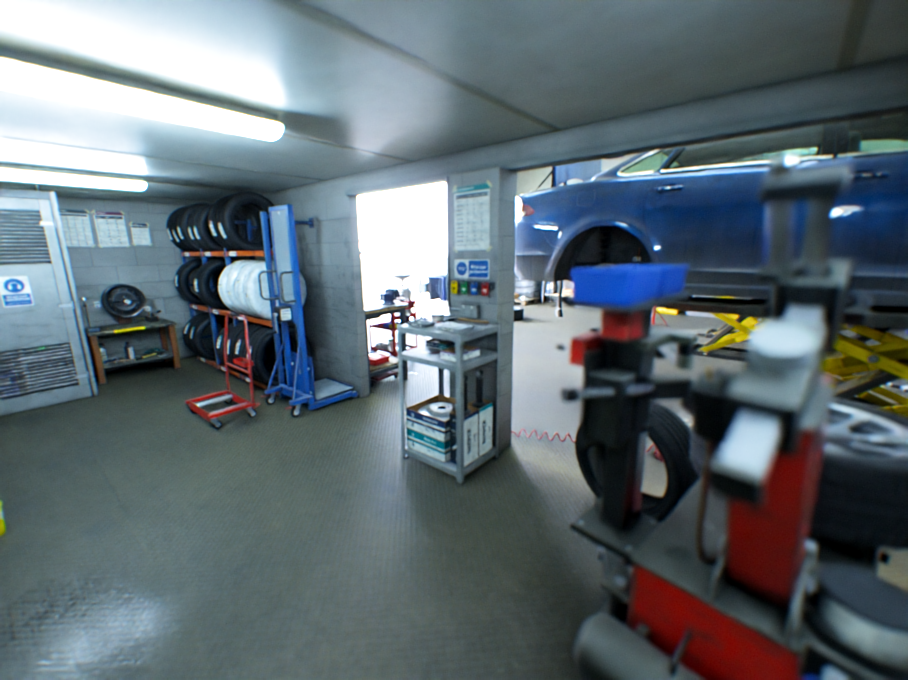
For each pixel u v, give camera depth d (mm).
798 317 832
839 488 1086
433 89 1713
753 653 1021
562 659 1486
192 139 2409
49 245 3901
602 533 1384
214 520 2288
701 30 1276
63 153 2691
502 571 1894
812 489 874
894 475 1039
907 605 913
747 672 1039
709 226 2796
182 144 2517
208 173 3454
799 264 880
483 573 1884
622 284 1044
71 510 2399
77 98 1470
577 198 3373
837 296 801
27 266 3812
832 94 1615
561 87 1714
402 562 1959
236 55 1389
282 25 1209
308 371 3856
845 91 1590
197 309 5873
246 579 1872
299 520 2276
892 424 1320
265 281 3985
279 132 2010
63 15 1140
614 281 1058
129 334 5298
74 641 1586
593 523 1434
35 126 2118
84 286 4897
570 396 1167
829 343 860
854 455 1129
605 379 1211
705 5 1143
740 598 1084
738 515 940
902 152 2242
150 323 5144
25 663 1503
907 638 861
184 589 1822
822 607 974
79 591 1821
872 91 1545
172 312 5638
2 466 2913
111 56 1381
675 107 1963
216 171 3374
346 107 1912
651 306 1105
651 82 1677
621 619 1318
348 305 4006
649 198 3011
